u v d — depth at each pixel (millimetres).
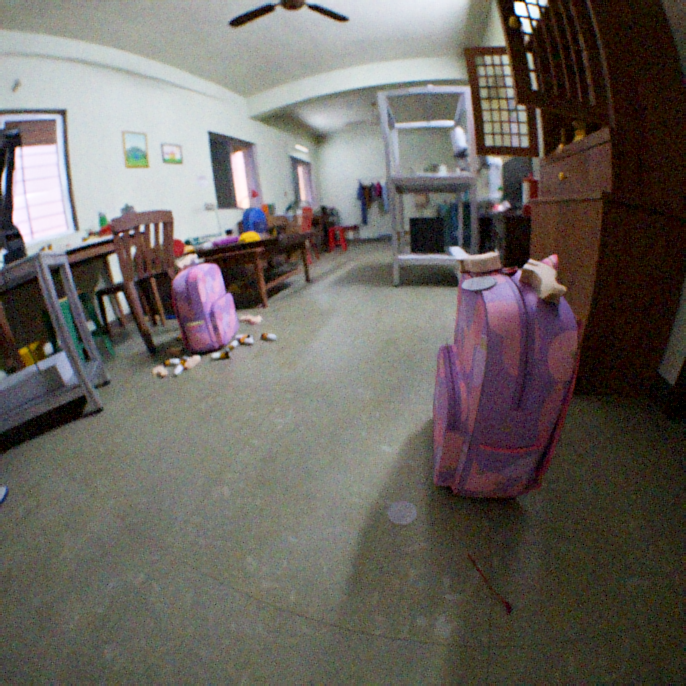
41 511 428
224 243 2481
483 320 350
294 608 337
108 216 1766
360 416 782
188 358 1202
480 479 430
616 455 484
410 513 488
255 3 1165
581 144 516
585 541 340
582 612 231
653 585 202
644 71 223
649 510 328
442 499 508
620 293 545
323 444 693
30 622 171
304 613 329
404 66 2441
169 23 1083
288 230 3993
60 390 759
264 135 3779
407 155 5375
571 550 336
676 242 408
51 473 559
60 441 703
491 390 357
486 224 1992
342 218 6526
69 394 769
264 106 3128
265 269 3099
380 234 6474
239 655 256
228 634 286
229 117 2917
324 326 1453
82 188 1447
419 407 789
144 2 712
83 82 1015
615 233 484
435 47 2038
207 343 1249
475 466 423
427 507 497
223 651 258
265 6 1051
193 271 1151
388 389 888
